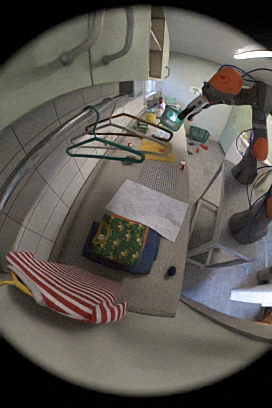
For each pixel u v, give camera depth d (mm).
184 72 1618
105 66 98
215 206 1620
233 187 829
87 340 118
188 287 1126
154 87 1955
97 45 54
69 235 558
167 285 449
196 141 2886
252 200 764
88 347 94
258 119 428
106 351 99
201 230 1534
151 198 701
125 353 105
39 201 354
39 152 117
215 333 172
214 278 1157
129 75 178
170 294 424
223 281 1117
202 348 110
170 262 509
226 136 2440
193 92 2028
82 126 492
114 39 63
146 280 463
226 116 2235
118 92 687
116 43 74
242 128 1721
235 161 1980
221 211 712
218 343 111
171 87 2075
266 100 149
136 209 659
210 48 533
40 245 367
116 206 666
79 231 576
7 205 206
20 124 178
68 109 351
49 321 119
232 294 953
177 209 665
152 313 373
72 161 510
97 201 681
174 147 1014
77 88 82
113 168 835
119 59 113
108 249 454
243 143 1650
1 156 152
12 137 169
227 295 993
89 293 184
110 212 645
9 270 99
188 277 1197
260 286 823
